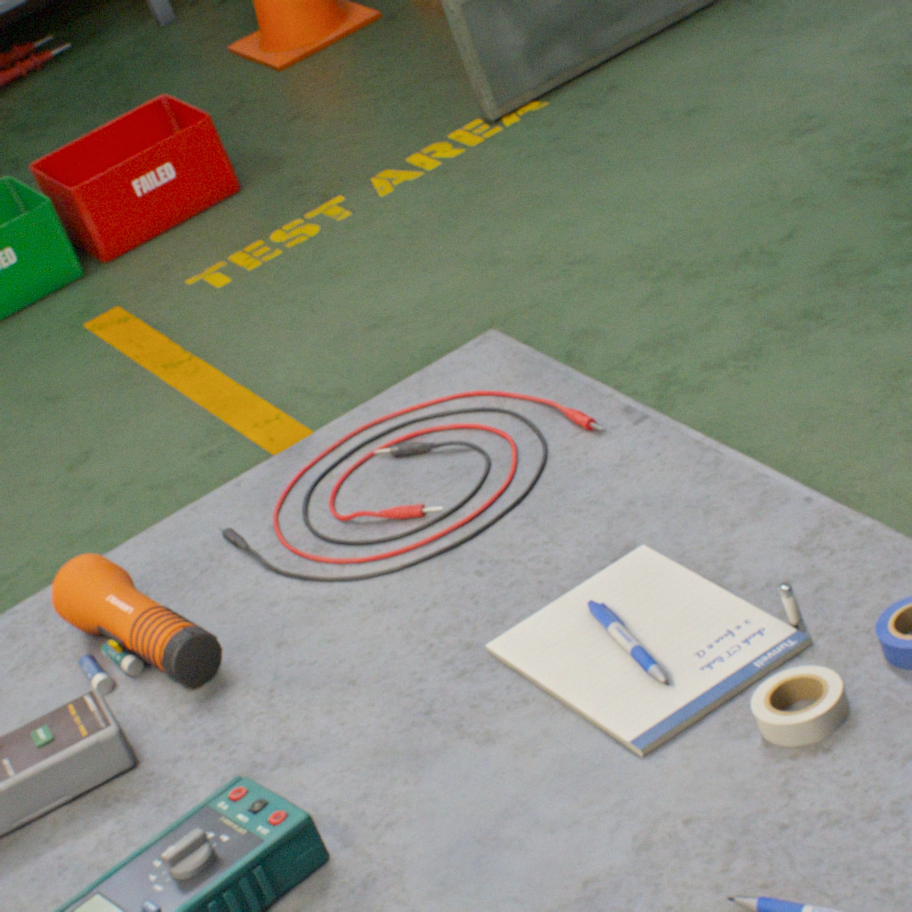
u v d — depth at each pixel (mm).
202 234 5164
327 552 2183
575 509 2108
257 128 5557
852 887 1621
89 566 2169
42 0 6801
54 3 6800
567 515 2104
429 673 1977
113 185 5153
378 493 2239
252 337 4681
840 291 4097
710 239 4401
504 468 2203
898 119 4548
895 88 4658
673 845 1711
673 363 4081
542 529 2099
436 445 2263
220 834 1816
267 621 2121
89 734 1988
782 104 4763
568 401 2264
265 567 2196
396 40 5727
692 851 1699
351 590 2118
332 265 4831
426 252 4741
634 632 1919
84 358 4848
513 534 2107
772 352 4006
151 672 2114
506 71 5112
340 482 2272
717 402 3933
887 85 4680
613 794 1777
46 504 4393
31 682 2165
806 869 1648
